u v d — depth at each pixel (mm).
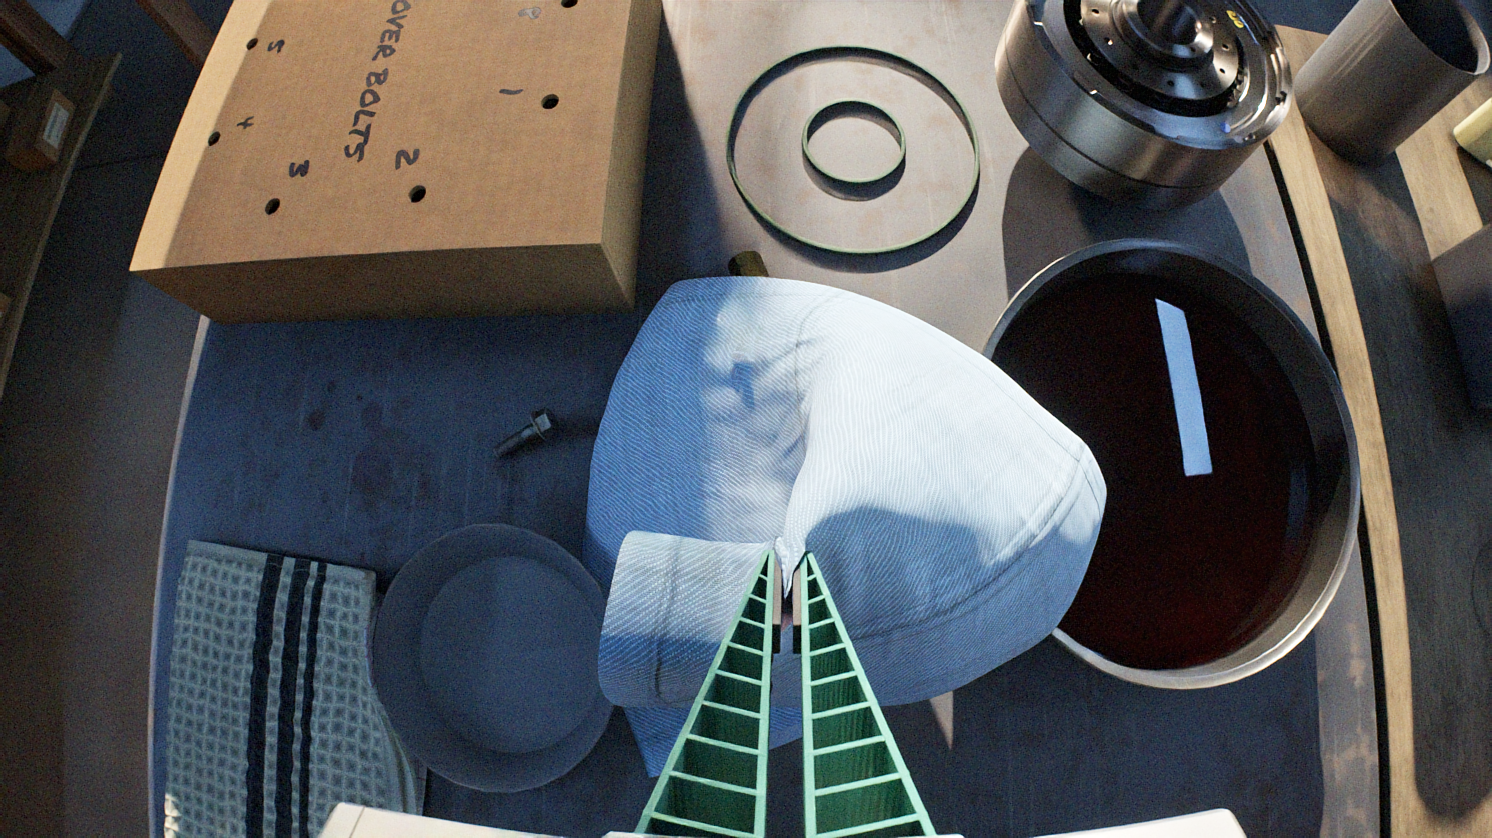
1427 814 312
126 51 1529
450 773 289
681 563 203
